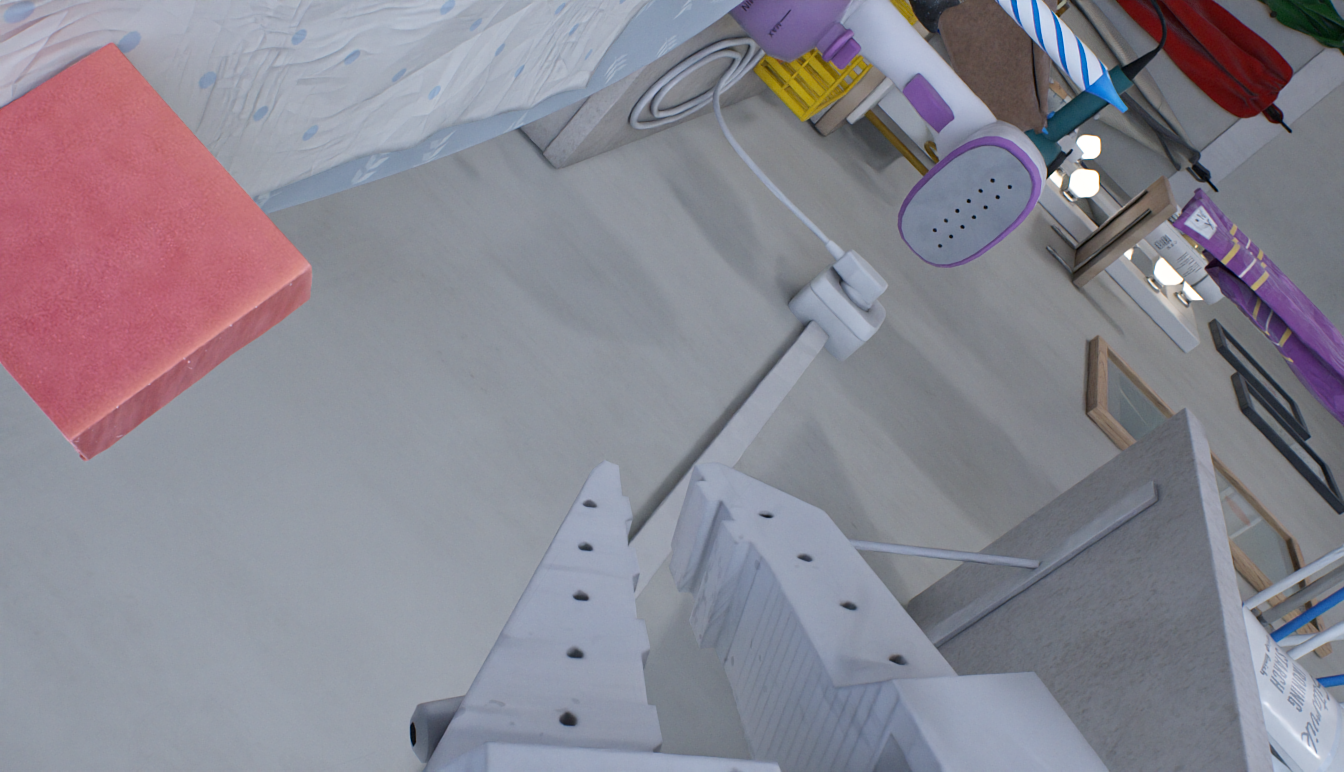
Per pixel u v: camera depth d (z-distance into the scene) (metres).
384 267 0.685
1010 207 0.852
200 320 0.243
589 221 0.911
